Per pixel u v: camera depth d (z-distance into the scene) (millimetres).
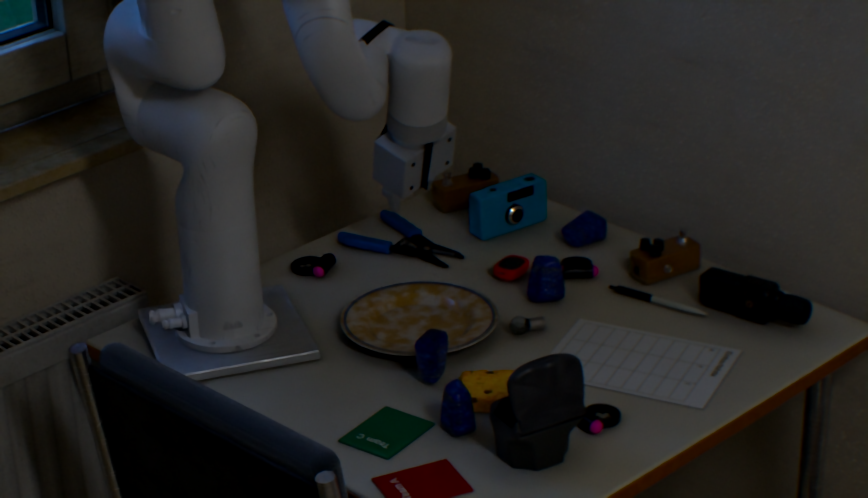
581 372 2073
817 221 2361
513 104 2732
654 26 2463
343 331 2381
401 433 2191
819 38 2254
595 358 2299
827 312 2344
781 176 2382
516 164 2773
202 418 2121
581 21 2564
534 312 2415
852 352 2275
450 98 2835
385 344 2347
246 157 2280
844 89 2252
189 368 2347
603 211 2665
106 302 2572
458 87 2812
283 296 2488
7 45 2584
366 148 2889
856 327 2304
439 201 2688
